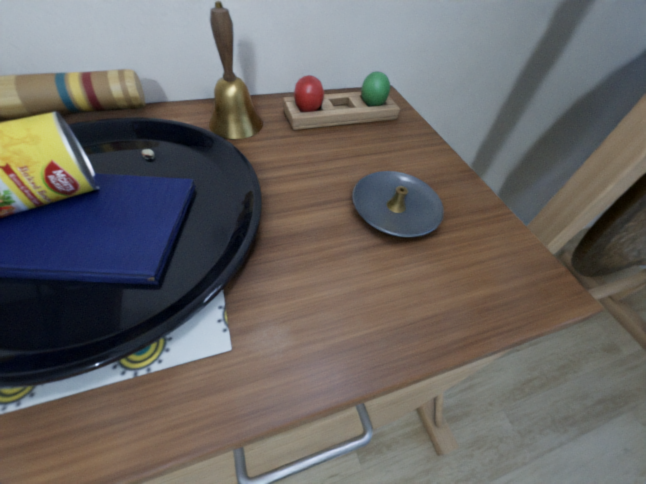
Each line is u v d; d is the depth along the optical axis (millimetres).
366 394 238
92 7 379
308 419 229
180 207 313
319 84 438
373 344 263
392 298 293
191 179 340
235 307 274
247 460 425
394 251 329
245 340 256
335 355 255
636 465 909
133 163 365
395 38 528
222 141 380
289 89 538
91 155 368
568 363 1097
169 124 397
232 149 372
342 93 505
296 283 295
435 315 285
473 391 1010
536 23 592
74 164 272
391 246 333
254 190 330
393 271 313
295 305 280
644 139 322
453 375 429
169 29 420
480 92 678
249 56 478
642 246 670
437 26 535
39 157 258
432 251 334
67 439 204
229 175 363
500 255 338
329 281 299
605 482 878
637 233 582
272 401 229
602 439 950
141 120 396
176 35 428
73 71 422
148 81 460
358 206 352
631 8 632
